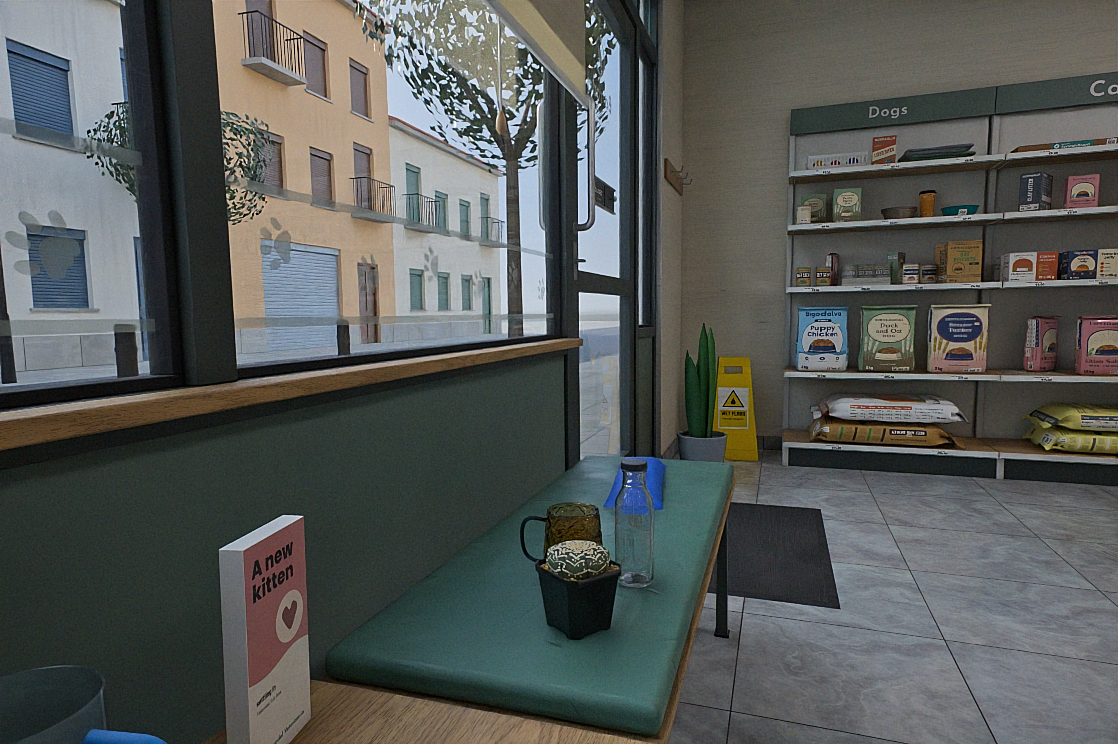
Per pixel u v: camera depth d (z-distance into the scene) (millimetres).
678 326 4214
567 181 2082
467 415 1472
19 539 618
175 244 770
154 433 728
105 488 691
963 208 3539
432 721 692
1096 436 3330
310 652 994
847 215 3692
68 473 656
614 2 2635
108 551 696
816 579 2173
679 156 4102
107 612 697
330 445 1026
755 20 4021
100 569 689
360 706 721
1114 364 3311
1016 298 3709
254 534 627
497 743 656
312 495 989
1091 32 3544
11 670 616
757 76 4044
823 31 3915
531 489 1863
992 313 3749
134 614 725
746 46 4048
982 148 3696
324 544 1018
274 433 913
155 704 753
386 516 1176
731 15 4059
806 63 3957
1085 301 3618
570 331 2141
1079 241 3603
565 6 1796
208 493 812
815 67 3944
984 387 3779
